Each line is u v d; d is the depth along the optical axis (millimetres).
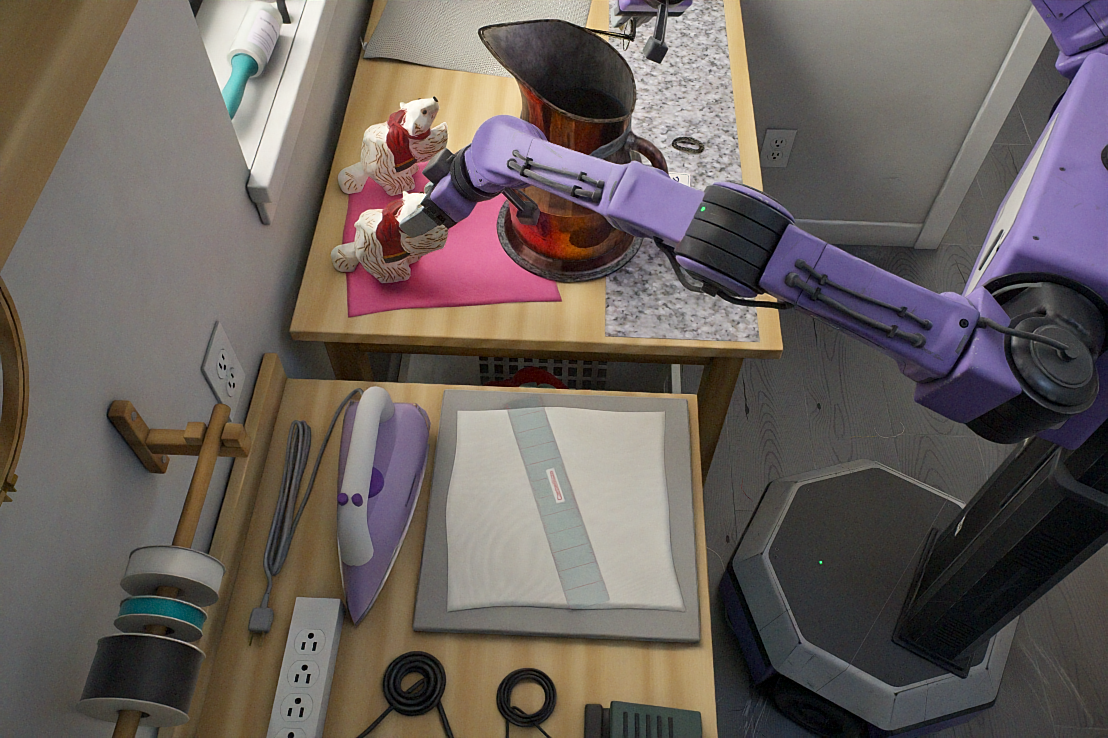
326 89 1510
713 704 1039
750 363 2234
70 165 757
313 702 1004
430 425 1226
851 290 804
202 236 1029
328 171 1540
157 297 923
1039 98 2819
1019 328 809
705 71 1610
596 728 994
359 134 1505
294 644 1040
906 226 2400
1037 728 1754
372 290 1315
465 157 1091
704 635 1084
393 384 1283
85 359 792
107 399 832
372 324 1280
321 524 1159
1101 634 1861
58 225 743
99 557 830
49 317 735
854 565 1669
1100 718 1767
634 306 1305
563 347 1279
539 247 1318
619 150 1208
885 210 2365
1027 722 1760
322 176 1505
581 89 1271
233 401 1130
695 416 1260
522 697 1041
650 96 1570
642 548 1133
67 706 788
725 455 2085
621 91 1234
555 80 1251
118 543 864
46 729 758
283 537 1121
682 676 1057
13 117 295
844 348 2264
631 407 1252
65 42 318
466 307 1300
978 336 796
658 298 1314
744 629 1726
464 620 1078
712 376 1376
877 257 2438
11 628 703
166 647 722
